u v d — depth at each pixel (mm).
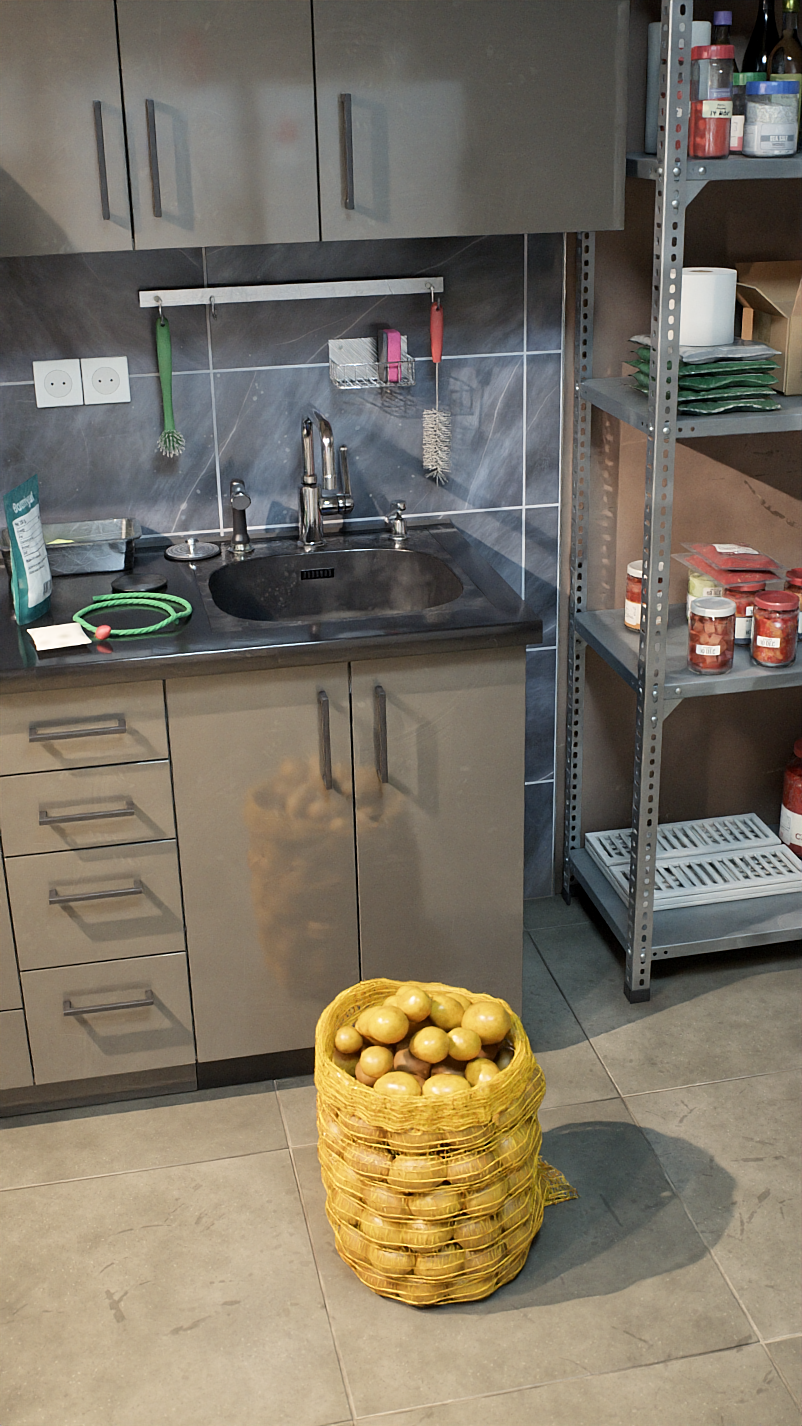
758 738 3361
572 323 2929
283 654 2369
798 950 3149
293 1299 2262
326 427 2577
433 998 2248
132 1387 2108
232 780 2467
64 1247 2374
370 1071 2146
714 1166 2522
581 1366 2128
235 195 2389
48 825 2428
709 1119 2639
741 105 2566
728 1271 2294
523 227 2503
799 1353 2138
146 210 2369
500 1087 2149
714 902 3099
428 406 2919
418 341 2869
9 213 2328
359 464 2932
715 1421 2031
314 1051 2770
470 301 2861
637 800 2829
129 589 2615
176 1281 2301
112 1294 2277
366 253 2788
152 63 2292
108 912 2507
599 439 3027
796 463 3137
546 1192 2411
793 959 3117
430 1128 2096
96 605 2542
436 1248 2161
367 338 2842
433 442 2947
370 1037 2233
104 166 2301
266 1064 2758
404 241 2795
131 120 2316
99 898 2456
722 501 3133
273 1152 2583
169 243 2395
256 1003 2631
